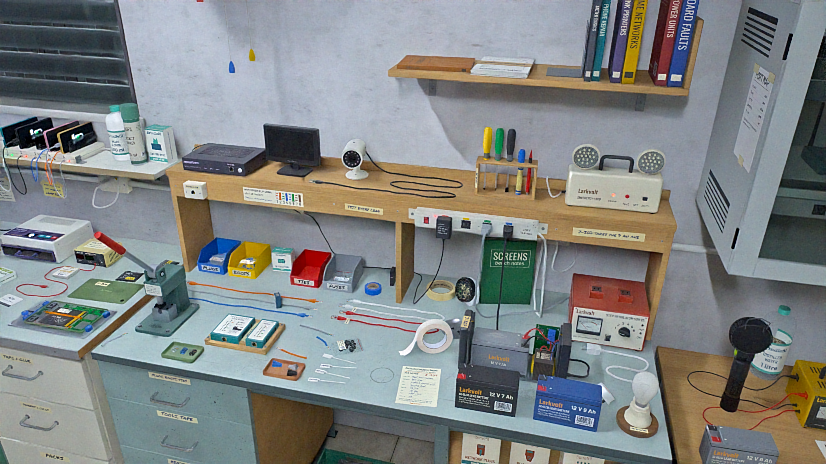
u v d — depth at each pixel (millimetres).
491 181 1866
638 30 1446
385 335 1787
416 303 1944
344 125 1956
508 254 1867
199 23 1928
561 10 1657
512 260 1876
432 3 1731
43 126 2164
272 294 1972
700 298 1911
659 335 2000
